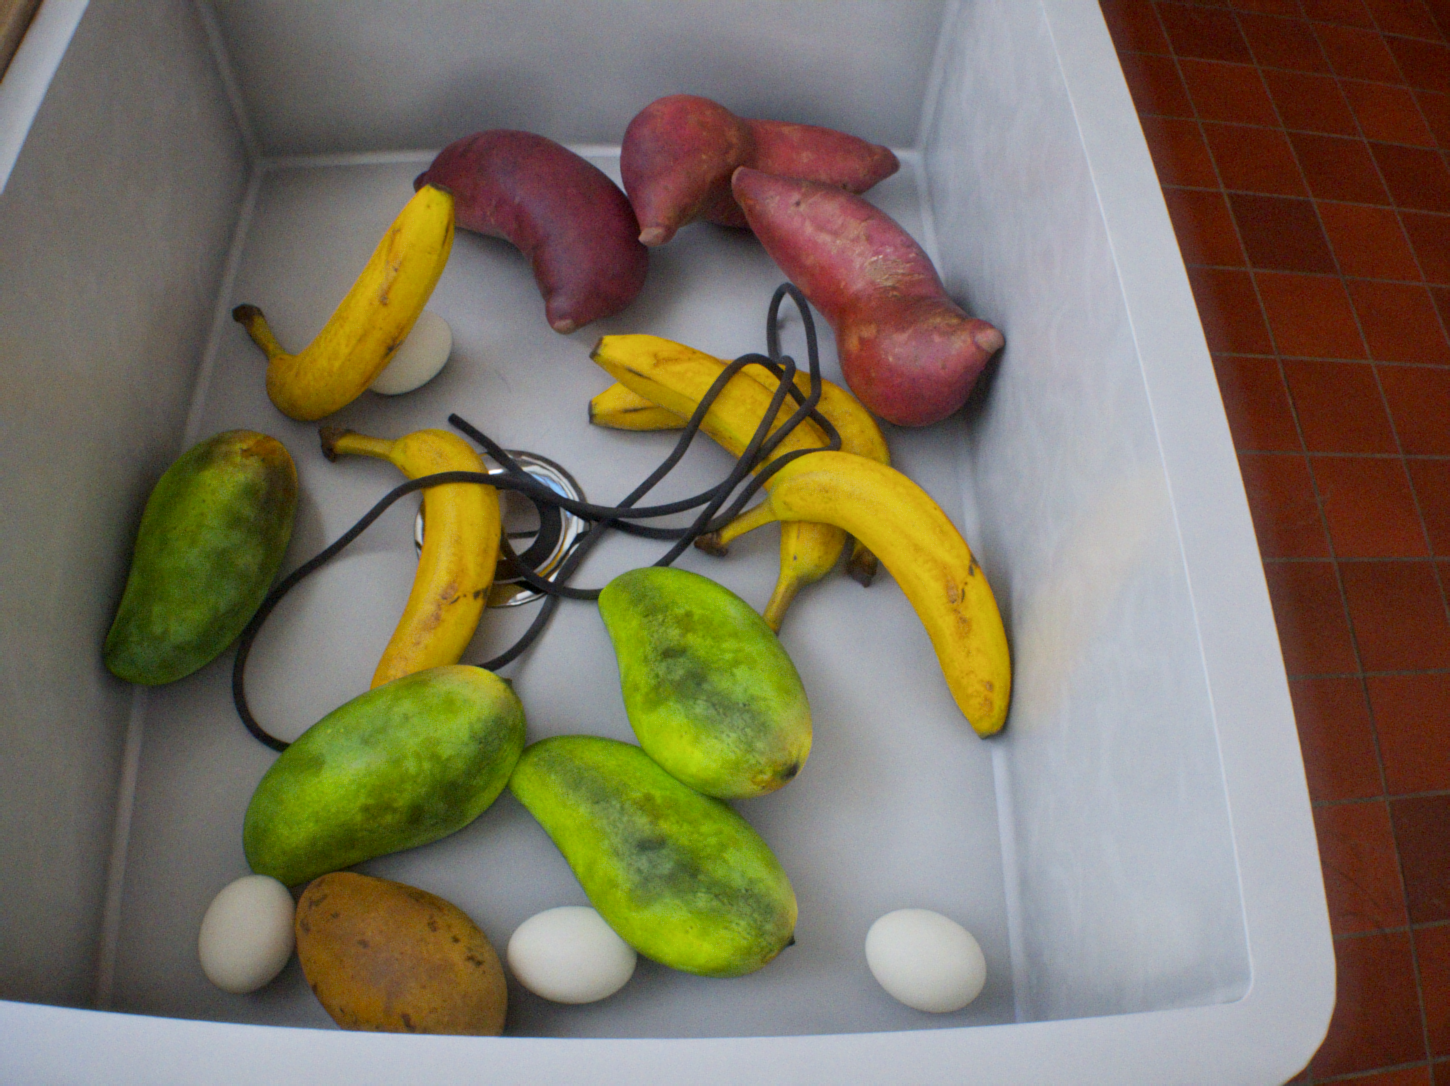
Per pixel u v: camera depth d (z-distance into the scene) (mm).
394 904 479
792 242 628
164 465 611
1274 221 1670
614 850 498
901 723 585
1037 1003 513
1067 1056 305
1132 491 420
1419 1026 1156
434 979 456
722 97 714
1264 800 340
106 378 539
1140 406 411
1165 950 379
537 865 546
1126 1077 303
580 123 729
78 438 512
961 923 542
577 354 675
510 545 611
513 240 647
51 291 480
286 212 718
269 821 504
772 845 556
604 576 614
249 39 648
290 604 599
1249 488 1455
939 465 652
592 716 580
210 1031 297
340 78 682
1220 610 368
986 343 573
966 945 501
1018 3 534
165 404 611
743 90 710
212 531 553
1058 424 502
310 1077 294
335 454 628
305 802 501
